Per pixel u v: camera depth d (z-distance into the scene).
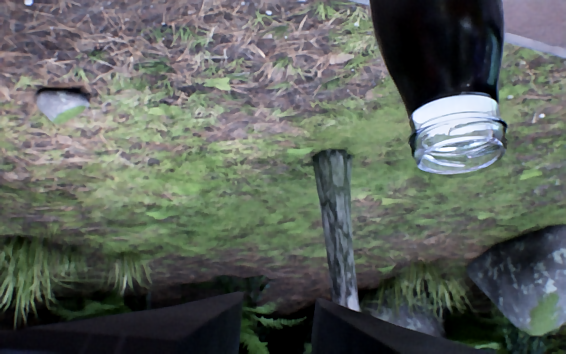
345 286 2.482
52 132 2.363
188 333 0.131
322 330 0.181
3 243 2.993
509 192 3.115
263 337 4.552
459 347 0.141
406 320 4.088
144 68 2.078
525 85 2.331
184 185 2.800
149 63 2.059
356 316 0.171
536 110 2.482
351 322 0.161
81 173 2.639
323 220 2.582
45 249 3.243
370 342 0.146
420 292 4.353
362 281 4.120
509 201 3.206
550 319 3.550
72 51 1.981
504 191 3.103
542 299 3.449
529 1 0.527
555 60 2.212
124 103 2.237
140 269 3.404
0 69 2.031
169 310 0.155
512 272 3.572
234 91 2.225
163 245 3.363
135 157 2.561
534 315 3.505
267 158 2.648
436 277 3.918
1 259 3.119
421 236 3.520
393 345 0.137
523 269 3.523
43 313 4.114
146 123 2.357
